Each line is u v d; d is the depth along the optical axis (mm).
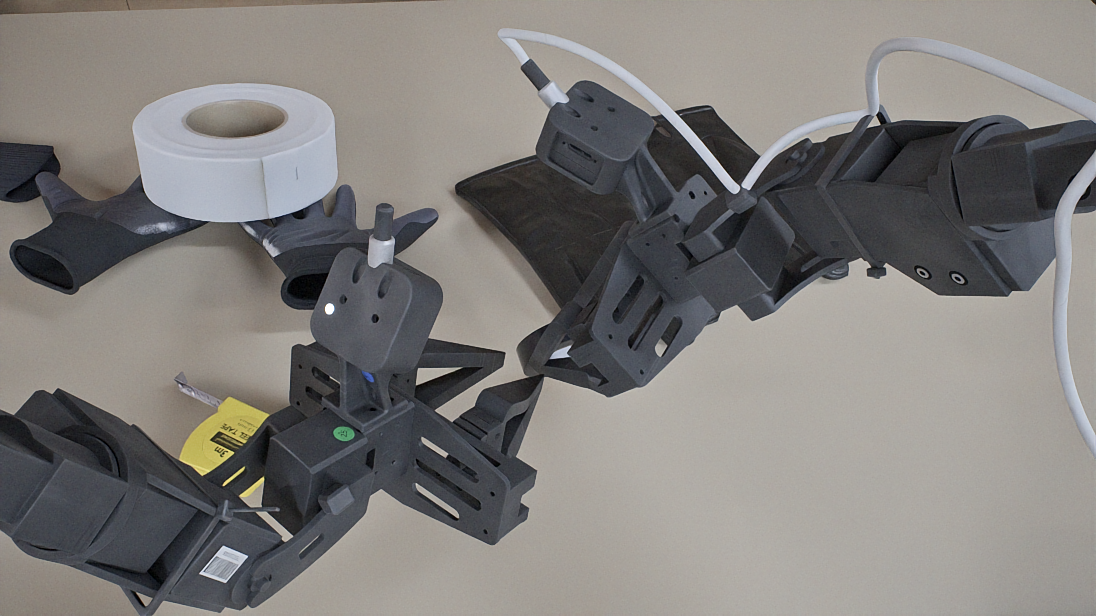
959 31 1063
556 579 576
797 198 434
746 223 468
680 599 569
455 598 565
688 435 655
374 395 455
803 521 610
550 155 490
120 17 1032
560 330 524
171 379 677
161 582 373
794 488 627
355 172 852
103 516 315
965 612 568
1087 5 1115
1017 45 1044
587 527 602
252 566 402
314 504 438
